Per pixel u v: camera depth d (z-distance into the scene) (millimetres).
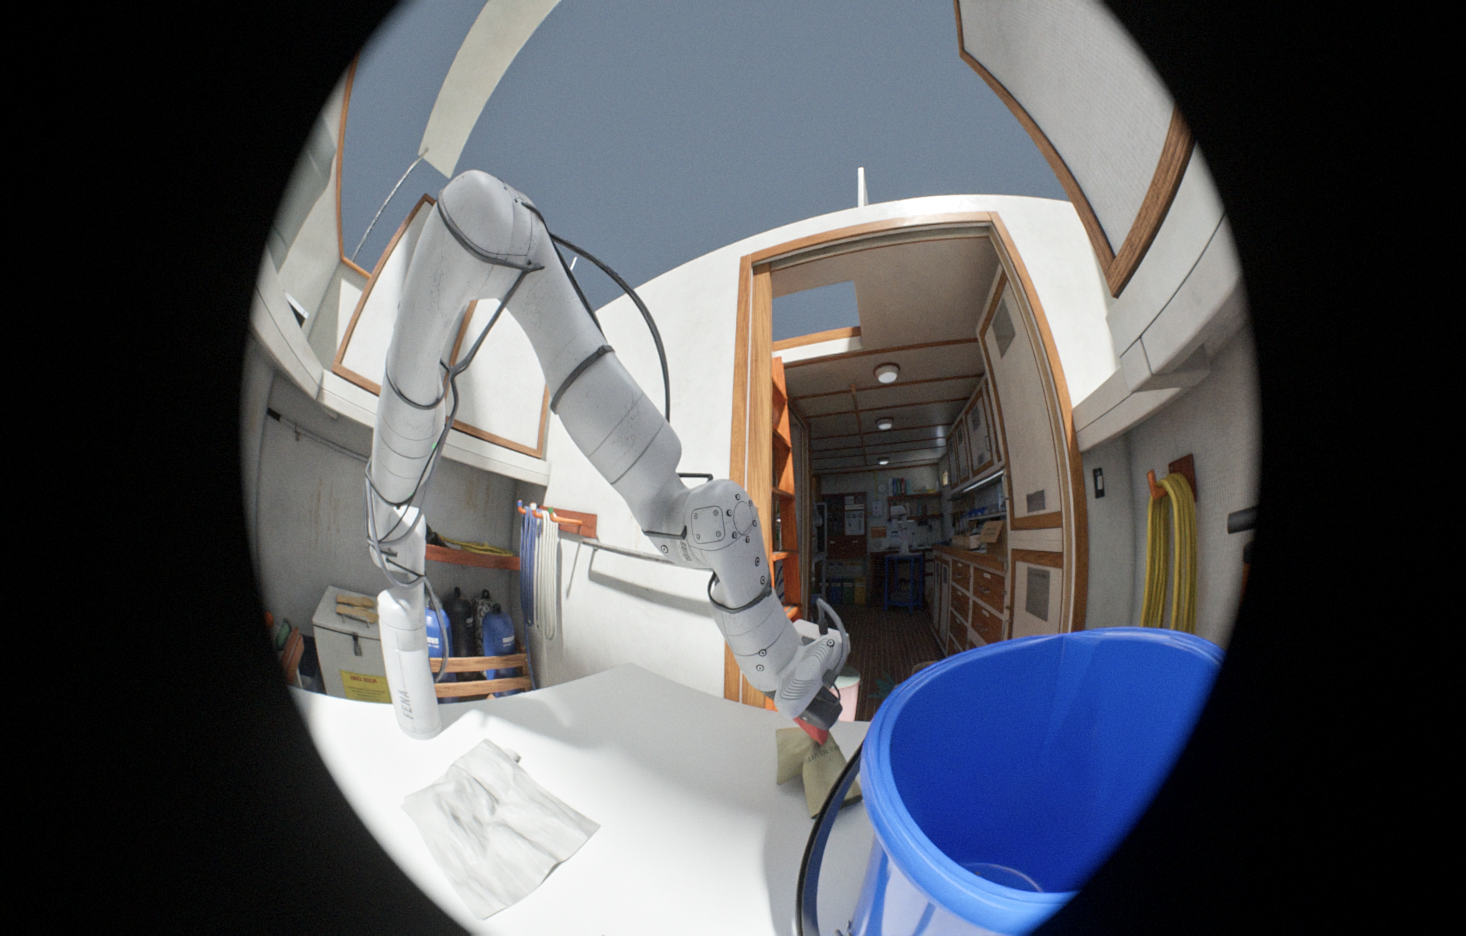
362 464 543
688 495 258
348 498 431
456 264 115
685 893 97
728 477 888
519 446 1194
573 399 188
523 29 456
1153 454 237
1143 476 277
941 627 2052
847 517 4848
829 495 5089
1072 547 421
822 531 4304
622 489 216
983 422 1716
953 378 1862
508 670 922
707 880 119
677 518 250
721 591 270
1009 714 132
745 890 109
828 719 236
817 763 274
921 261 1019
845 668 1436
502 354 1165
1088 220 177
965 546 1730
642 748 348
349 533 405
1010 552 924
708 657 770
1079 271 494
